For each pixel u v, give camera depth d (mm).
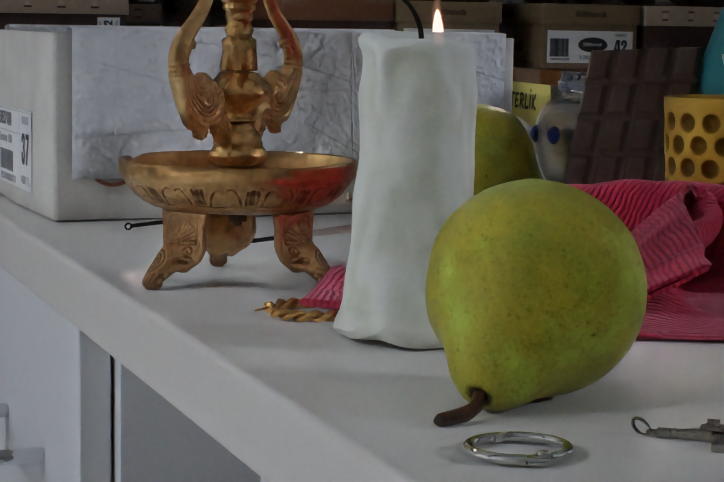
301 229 800
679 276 697
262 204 772
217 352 644
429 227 652
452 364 546
